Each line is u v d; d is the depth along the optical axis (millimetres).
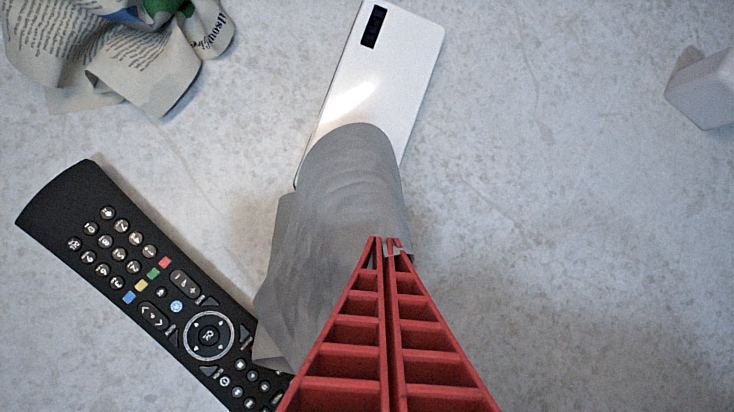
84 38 254
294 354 220
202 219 282
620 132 332
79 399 264
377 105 281
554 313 314
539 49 327
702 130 343
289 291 227
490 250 310
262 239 287
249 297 283
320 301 196
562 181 322
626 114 334
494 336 306
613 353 318
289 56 298
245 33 295
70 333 266
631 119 334
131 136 279
